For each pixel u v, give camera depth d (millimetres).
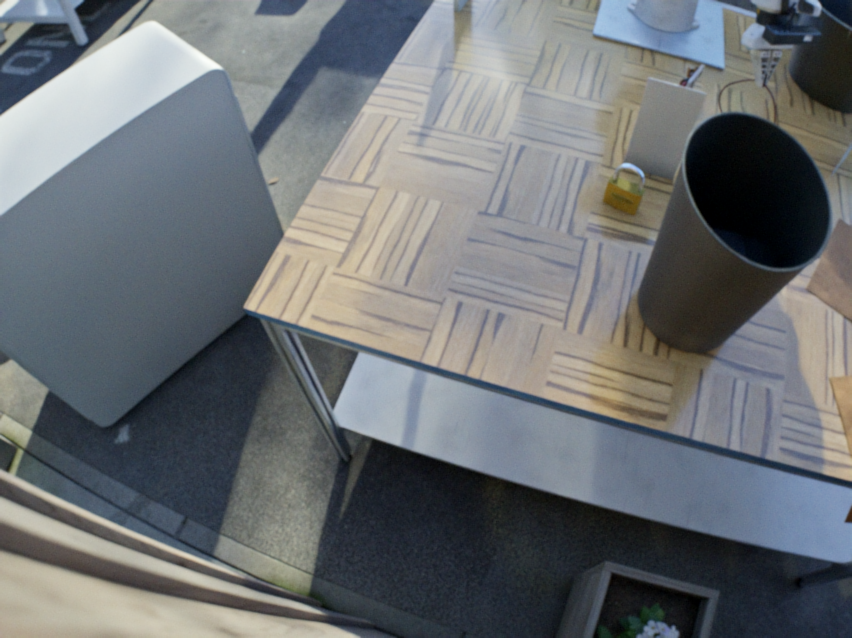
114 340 1519
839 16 1177
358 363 1571
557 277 947
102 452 1680
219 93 1292
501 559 1518
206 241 1571
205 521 1577
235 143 1430
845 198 1034
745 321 761
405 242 989
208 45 2744
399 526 1571
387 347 891
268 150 2313
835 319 894
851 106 1144
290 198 2175
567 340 889
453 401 1511
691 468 1397
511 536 1549
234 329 1896
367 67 2571
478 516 1580
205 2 2987
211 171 1429
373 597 1472
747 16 1371
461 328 904
